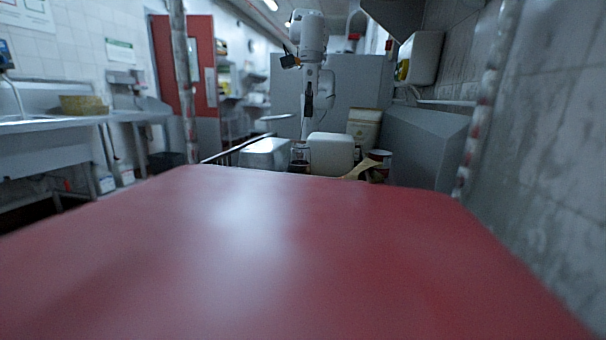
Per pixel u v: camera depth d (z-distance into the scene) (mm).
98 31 2384
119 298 135
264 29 6529
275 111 1498
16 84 1822
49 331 115
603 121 231
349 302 140
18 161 1474
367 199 283
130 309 129
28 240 179
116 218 215
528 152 322
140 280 148
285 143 949
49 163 1629
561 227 263
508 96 374
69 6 2126
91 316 124
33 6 1888
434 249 194
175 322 123
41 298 132
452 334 124
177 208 238
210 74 3053
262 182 318
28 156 1518
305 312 132
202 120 3270
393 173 929
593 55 248
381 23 948
